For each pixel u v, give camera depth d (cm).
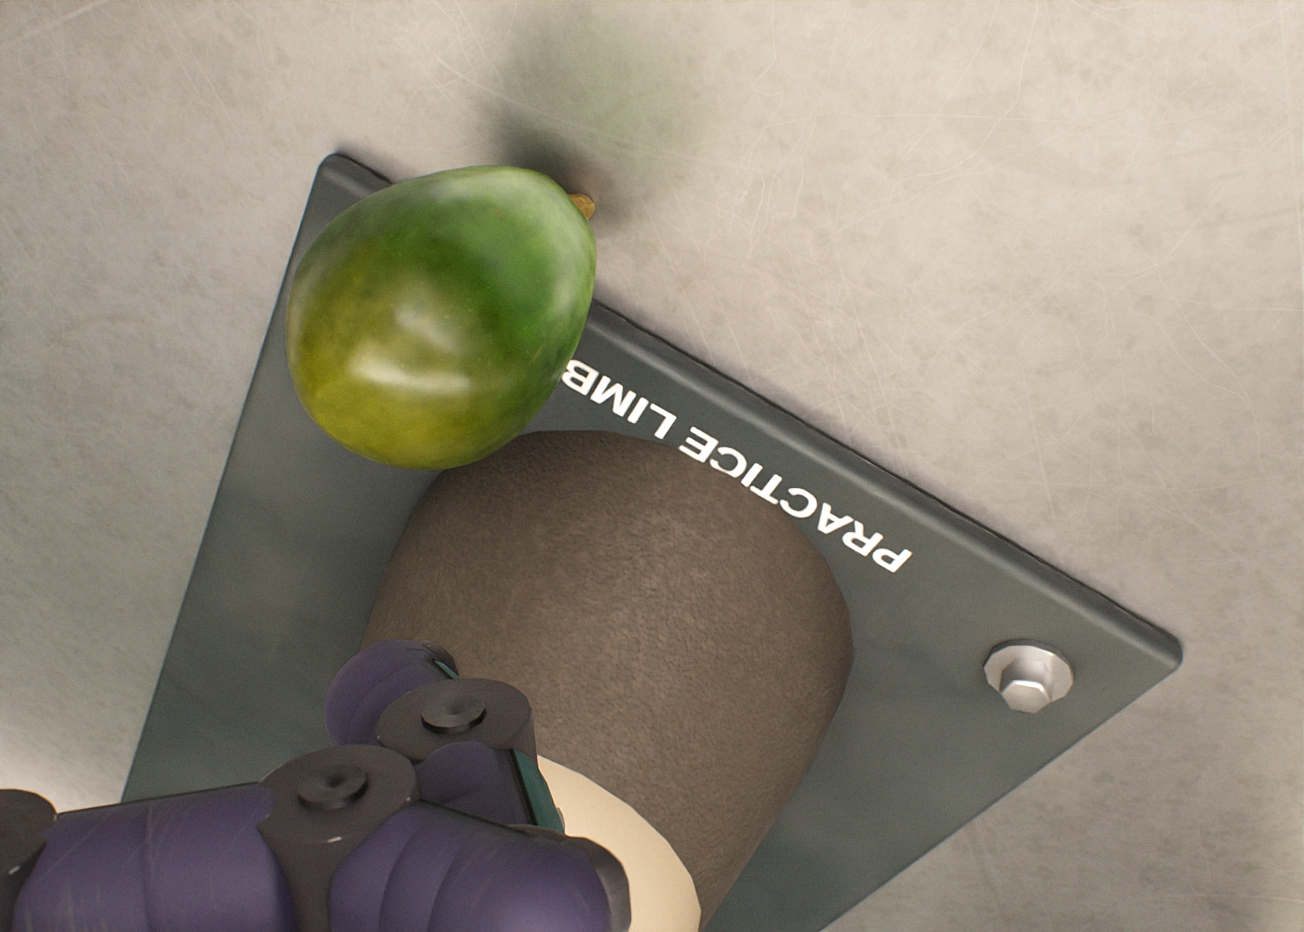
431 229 23.6
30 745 52.1
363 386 23.3
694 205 28.0
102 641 45.7
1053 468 29.6
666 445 31.3
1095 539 30.6
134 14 28.9
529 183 25.8
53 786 53.8
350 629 39.7
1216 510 29.1
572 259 25.5
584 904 8.0
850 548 31.8
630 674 29.4
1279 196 24.3
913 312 28.1
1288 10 22.3
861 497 30.7
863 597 32.7
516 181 25.6
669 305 29.8
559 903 7.9
